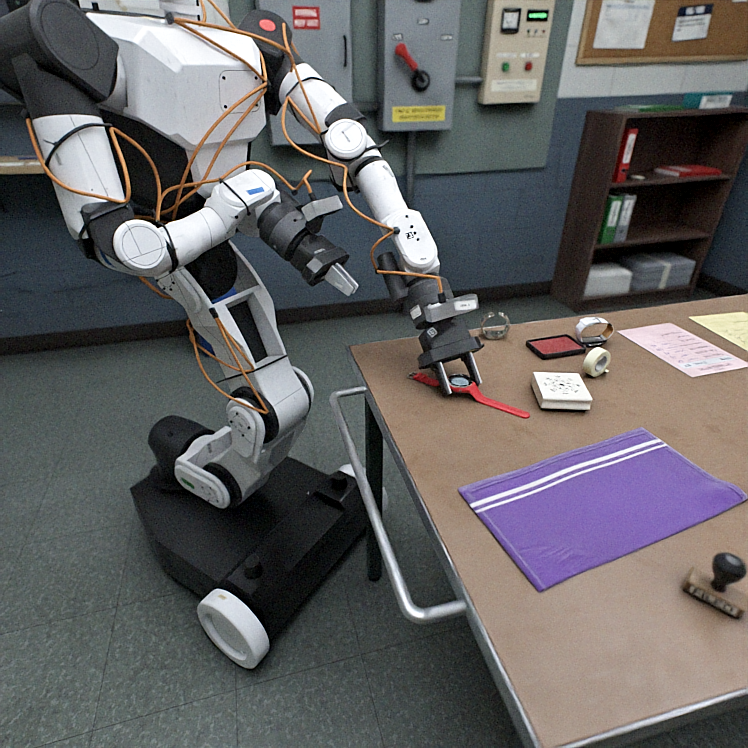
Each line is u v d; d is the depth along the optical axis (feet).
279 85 3.272
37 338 8.449
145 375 7.931
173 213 3.055
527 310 10.043
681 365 3.364
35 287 8.062
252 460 3.851
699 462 2.552
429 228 9.273
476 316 9.807
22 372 8.011
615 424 2.819
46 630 4.372
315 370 8.058
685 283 10.337
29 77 2.289
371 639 4.274
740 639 1.776
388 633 4.319
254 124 3.098
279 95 3.319
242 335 3.691
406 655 4.160
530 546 2.089
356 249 9.110
